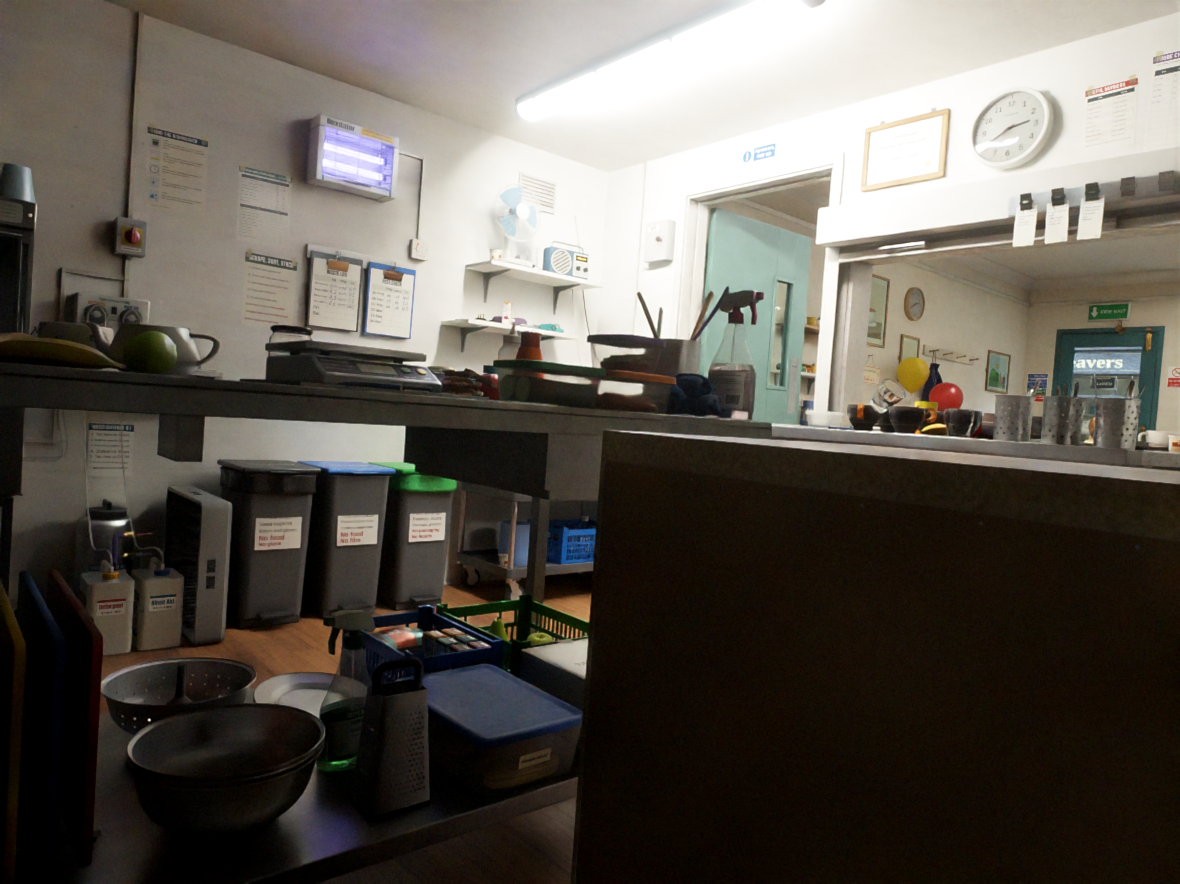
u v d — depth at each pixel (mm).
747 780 838
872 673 728
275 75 3239
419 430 1757
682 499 931
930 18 2562
